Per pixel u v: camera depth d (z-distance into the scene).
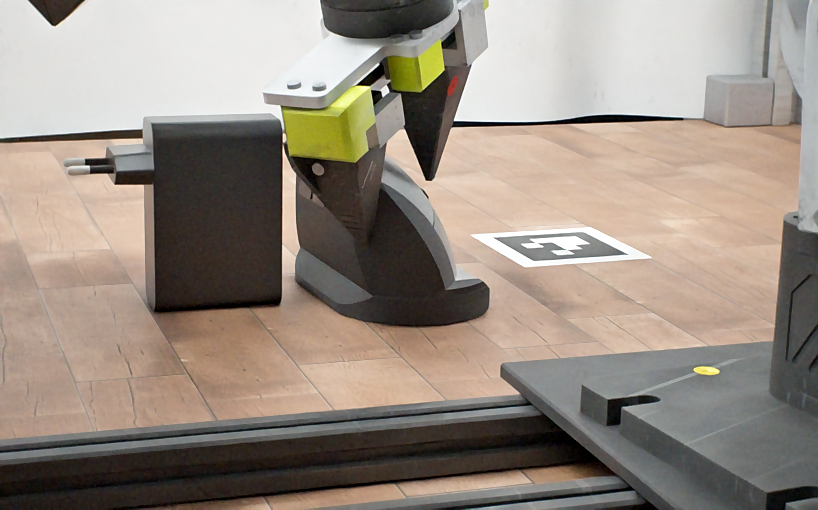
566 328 0.694
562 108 1.242
